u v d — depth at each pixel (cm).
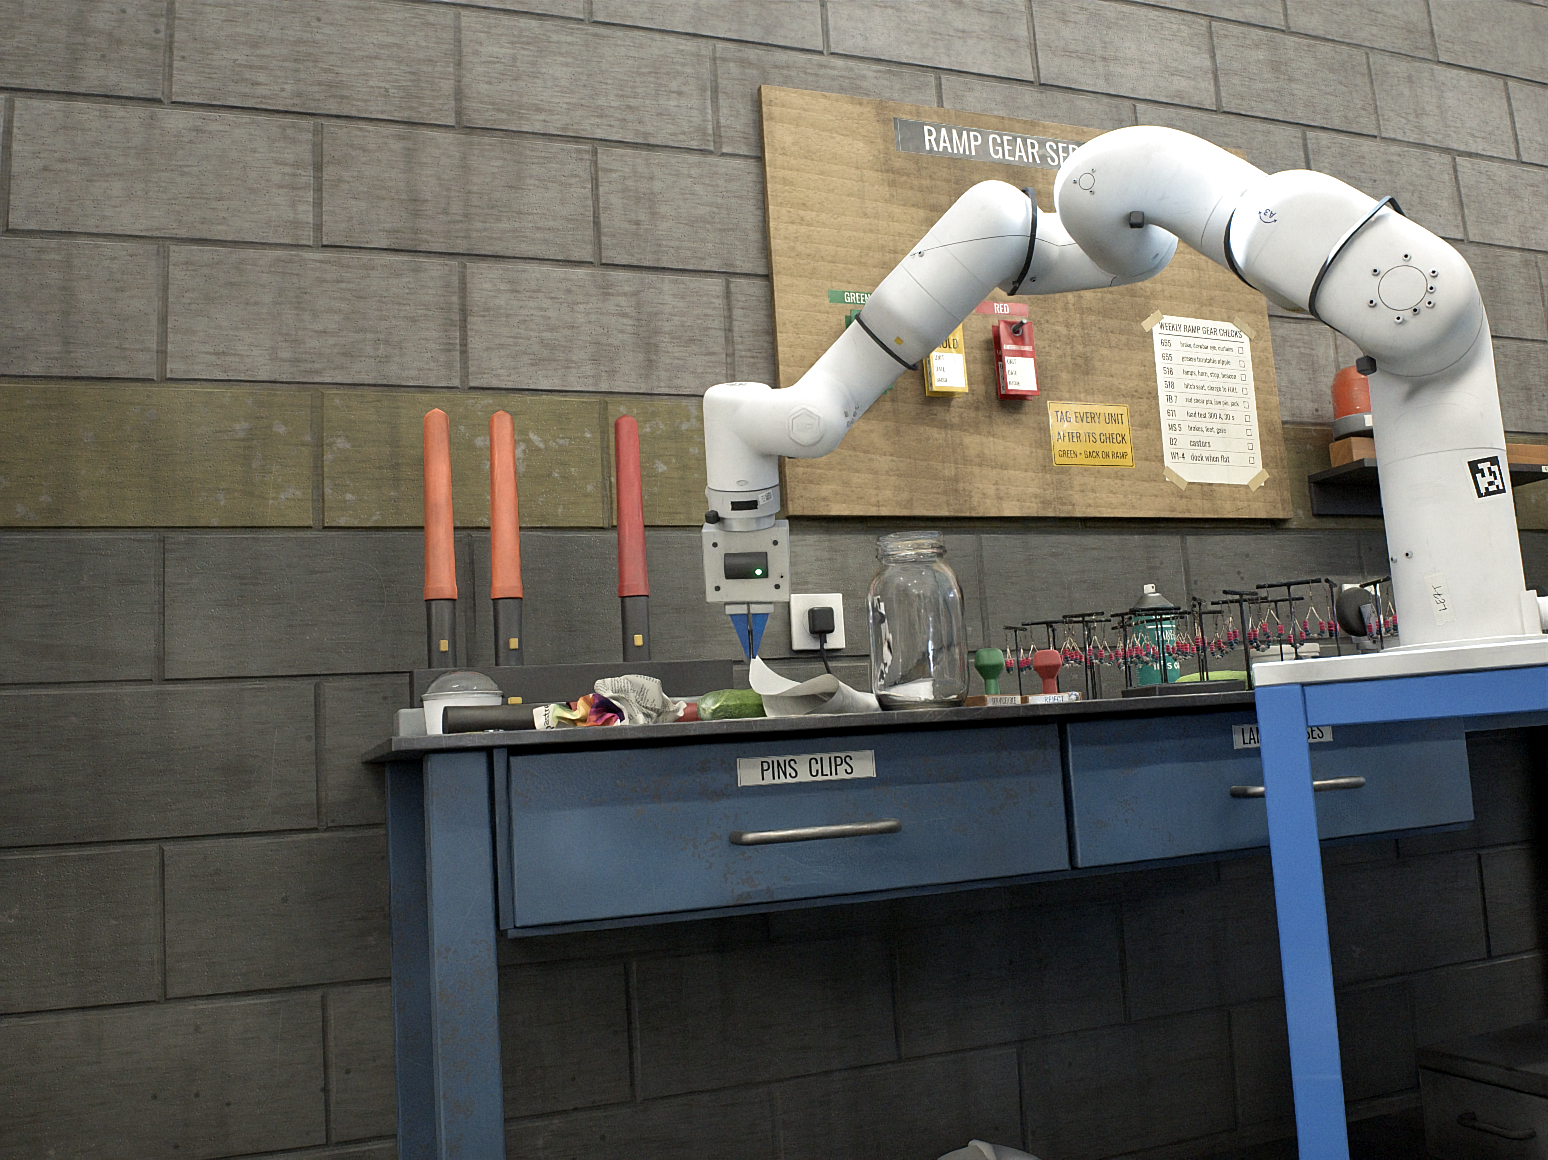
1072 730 122.0
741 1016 179.5
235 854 160.5
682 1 200.6
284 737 164.6
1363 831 132.2
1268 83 241.1
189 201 170.6
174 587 162.8
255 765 162.9
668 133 196.4
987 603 202.8
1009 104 219.2
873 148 206.0
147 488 163.4
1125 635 173.0
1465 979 224.8
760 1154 177.4
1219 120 235.2
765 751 111.3
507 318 183.2
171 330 167.3
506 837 104.3
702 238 195.5
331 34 180.7
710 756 109.5
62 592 158.2
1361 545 231.5
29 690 155.5
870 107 207.0
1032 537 207.5
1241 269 107.9
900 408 200.3
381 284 177.8
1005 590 204.3
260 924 160.2
